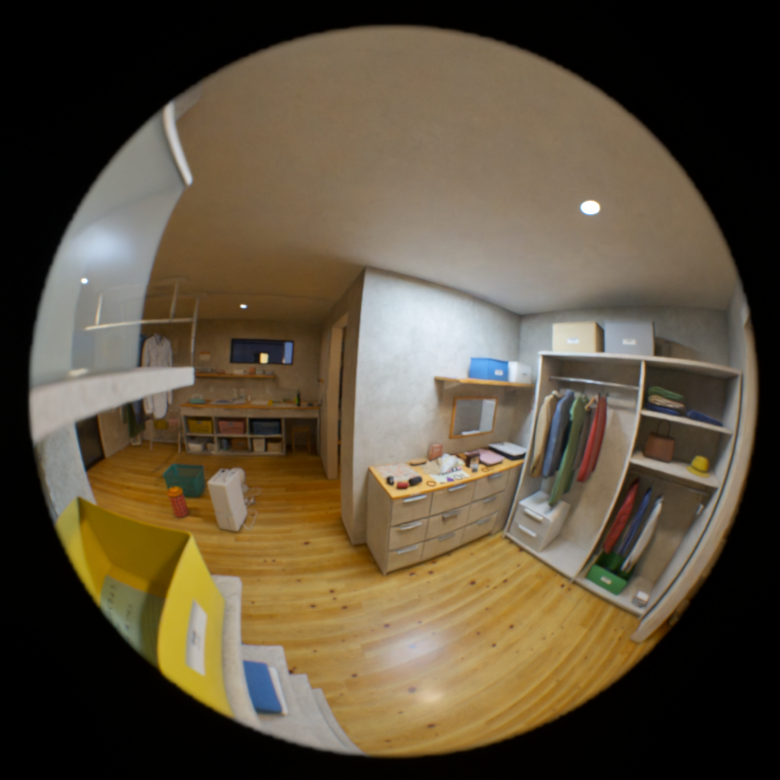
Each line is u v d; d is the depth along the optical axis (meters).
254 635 0.615
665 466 0.645
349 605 1.051
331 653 0.650
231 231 0.834
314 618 0.891
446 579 1.328
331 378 2.721
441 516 1.476
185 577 0.114
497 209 0.696
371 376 1.585
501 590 1.142
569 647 0.431
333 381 2.736
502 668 0.481
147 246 0.621
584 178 0.335
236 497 1.607
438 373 1.821
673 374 0.775
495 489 1.711
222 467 2.583
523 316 2.185
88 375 0.054
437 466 1.646
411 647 0.743
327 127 0.337
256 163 0.425
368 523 1.673
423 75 0.144
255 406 3.091
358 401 1.567
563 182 0.407
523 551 1.534
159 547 0.142
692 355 0.587
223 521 1.458
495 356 2.094
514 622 0.821
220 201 0.568
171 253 0.826
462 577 1.336
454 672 0.530
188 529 1.267
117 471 1.376
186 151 0.205
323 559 1.462
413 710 0.277
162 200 0.368
